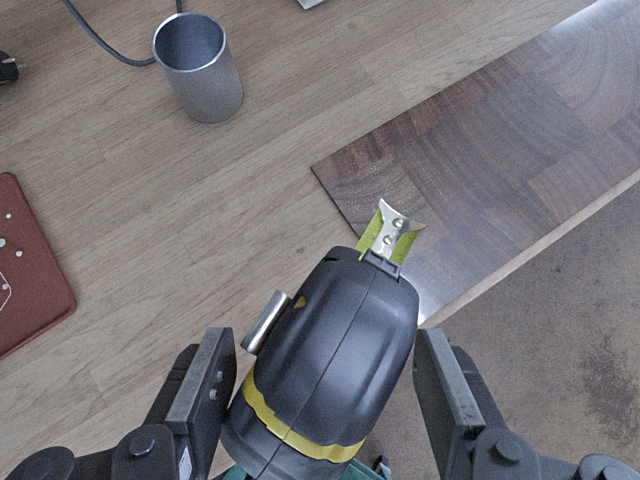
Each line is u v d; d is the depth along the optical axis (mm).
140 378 371
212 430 95
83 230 410
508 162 432
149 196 421
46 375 371
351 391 92
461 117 447
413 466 1150
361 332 97
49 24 483
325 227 414
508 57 470
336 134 443
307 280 107
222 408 104
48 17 486
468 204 418
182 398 87
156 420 85
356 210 415
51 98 454
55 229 410
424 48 477
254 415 96
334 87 460
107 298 391
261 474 101
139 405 365
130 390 368
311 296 102
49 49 472
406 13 491
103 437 357
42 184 424
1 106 450
